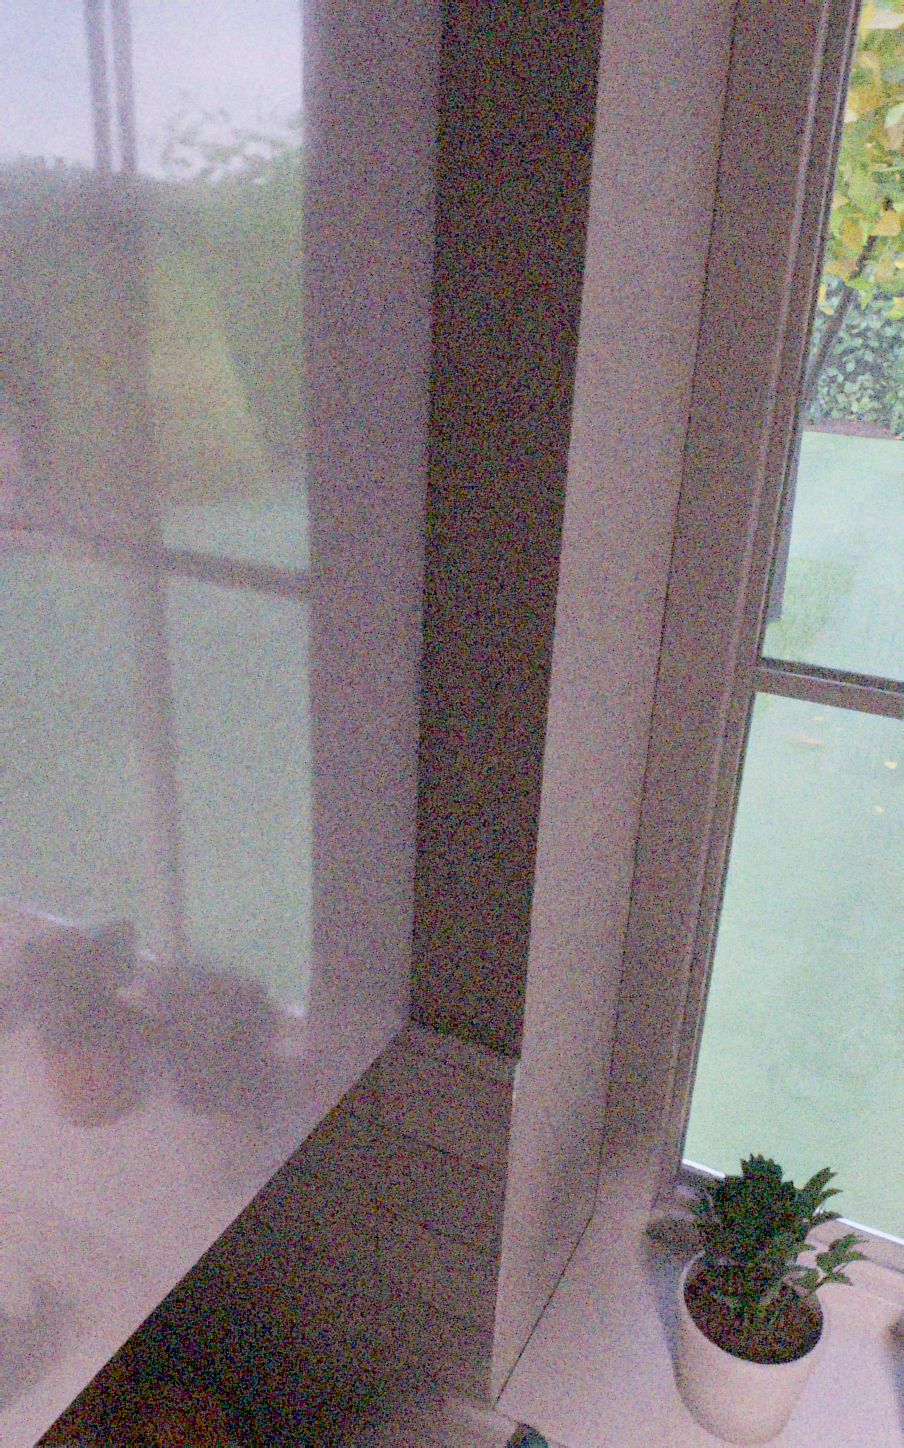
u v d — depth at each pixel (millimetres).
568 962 756
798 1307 824
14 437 346
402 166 510
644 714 800
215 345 421
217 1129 543
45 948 407
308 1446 953
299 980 586
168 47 367
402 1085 749
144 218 375
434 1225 780
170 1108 502
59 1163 440
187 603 437
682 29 572
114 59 348
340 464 515
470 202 536
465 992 706
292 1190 842
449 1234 776
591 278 532
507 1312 809
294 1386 931
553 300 533
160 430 404
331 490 513
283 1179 843
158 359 395
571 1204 923
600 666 679
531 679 607
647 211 582
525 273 535
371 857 631
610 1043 927
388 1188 790
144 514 405
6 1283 426
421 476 589
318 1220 840
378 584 571
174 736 448
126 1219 490
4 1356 434
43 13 321
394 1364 856
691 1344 787
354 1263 837
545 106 505
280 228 440
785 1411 793
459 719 638
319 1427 935
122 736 420
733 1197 758
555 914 704
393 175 505
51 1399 467
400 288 531
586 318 537
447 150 533
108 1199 474
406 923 695
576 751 672
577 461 567
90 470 377
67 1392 476
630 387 617
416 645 625
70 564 378
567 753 657
